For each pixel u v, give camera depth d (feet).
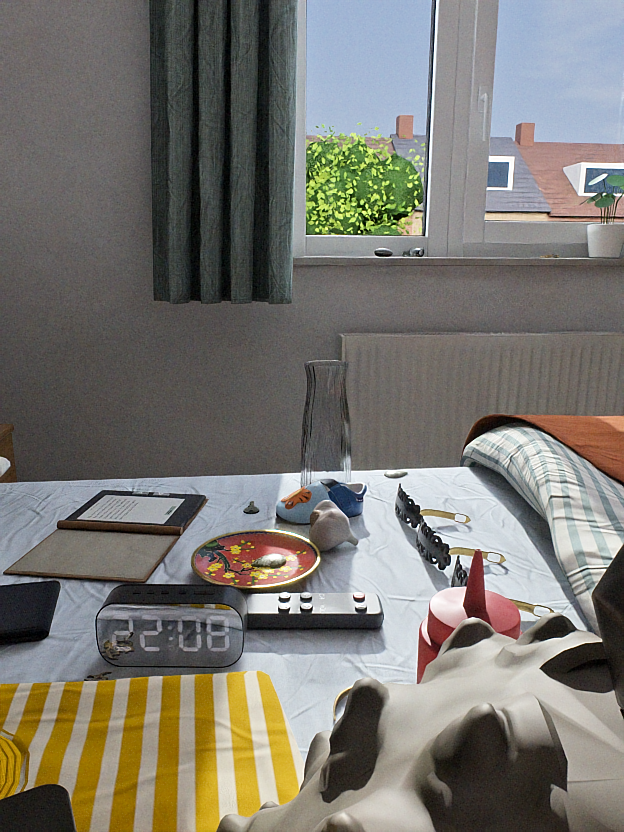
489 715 0.198
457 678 0.260
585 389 6.576
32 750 1.359
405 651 1.952
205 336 6.303
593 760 0.191
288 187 5.480
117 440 6.441
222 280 5.939
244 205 5.427
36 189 5.810
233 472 6.667
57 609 2.178
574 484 2.484
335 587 2.338
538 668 0.234
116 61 5.646
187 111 5.239
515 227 6.684
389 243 6.631
